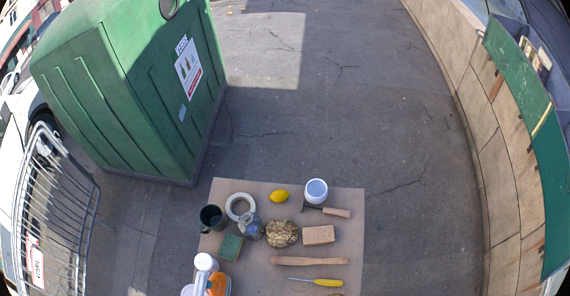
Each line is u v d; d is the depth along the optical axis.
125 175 1.911
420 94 2.267
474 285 1.166
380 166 1.856
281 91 2.335
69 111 1.172
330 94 2.288
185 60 1.509
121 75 0.908
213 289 0.619
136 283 1.377
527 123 0.897
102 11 0.663
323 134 2.046
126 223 1.659
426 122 2.068
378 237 1.553
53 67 0.817
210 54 1.887
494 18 1.083
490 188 1.458
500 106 1.350
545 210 0.574
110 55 0.802
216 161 1.956
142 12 0.939
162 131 1.335
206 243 0.867
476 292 1.119
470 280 1.207
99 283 1.312
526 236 0.785
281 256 0.804
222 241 0.842
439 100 2.219
